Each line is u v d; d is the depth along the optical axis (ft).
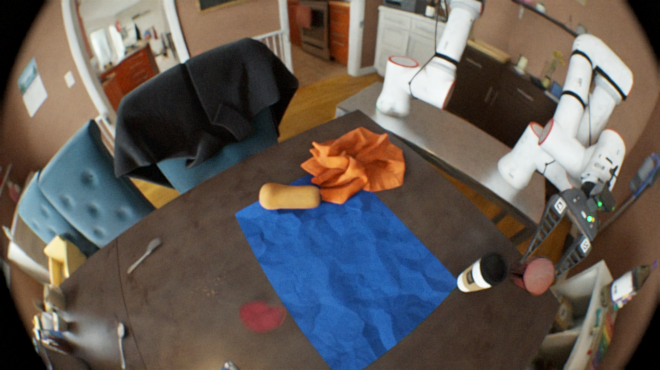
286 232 1.436
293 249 1.363
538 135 1.501
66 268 1.109
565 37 2.288
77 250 1.542
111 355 0.583
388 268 1.285
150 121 1.413
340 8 6.427
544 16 2.344
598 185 0.497
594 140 0.968
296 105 6.658
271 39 5.103
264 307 1.119
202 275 1.208
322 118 6.201
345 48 7.658
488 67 4.210
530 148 1.618
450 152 2.260
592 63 0.628
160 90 1.350
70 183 1.145
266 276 1.245
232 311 1.084
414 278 1.236
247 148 2.368
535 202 1.823
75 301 0.714
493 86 4.377
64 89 1.644
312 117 6.234
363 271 1.276
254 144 2.403
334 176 1.678
